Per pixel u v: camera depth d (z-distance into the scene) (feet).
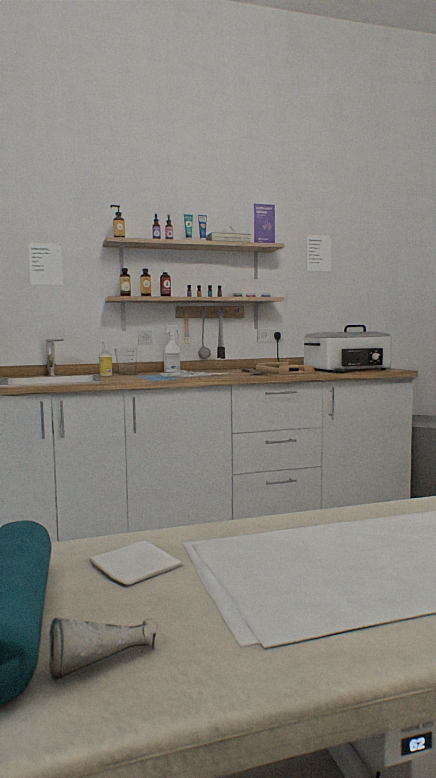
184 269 10.153
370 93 10.898
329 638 2.935
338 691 2.531
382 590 3.431
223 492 8.811
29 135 9.160
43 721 2.356
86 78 9.333
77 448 8.053
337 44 10.592
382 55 10.891
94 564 3.902
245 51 10.083
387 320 11.545
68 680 2.622
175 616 3.177
